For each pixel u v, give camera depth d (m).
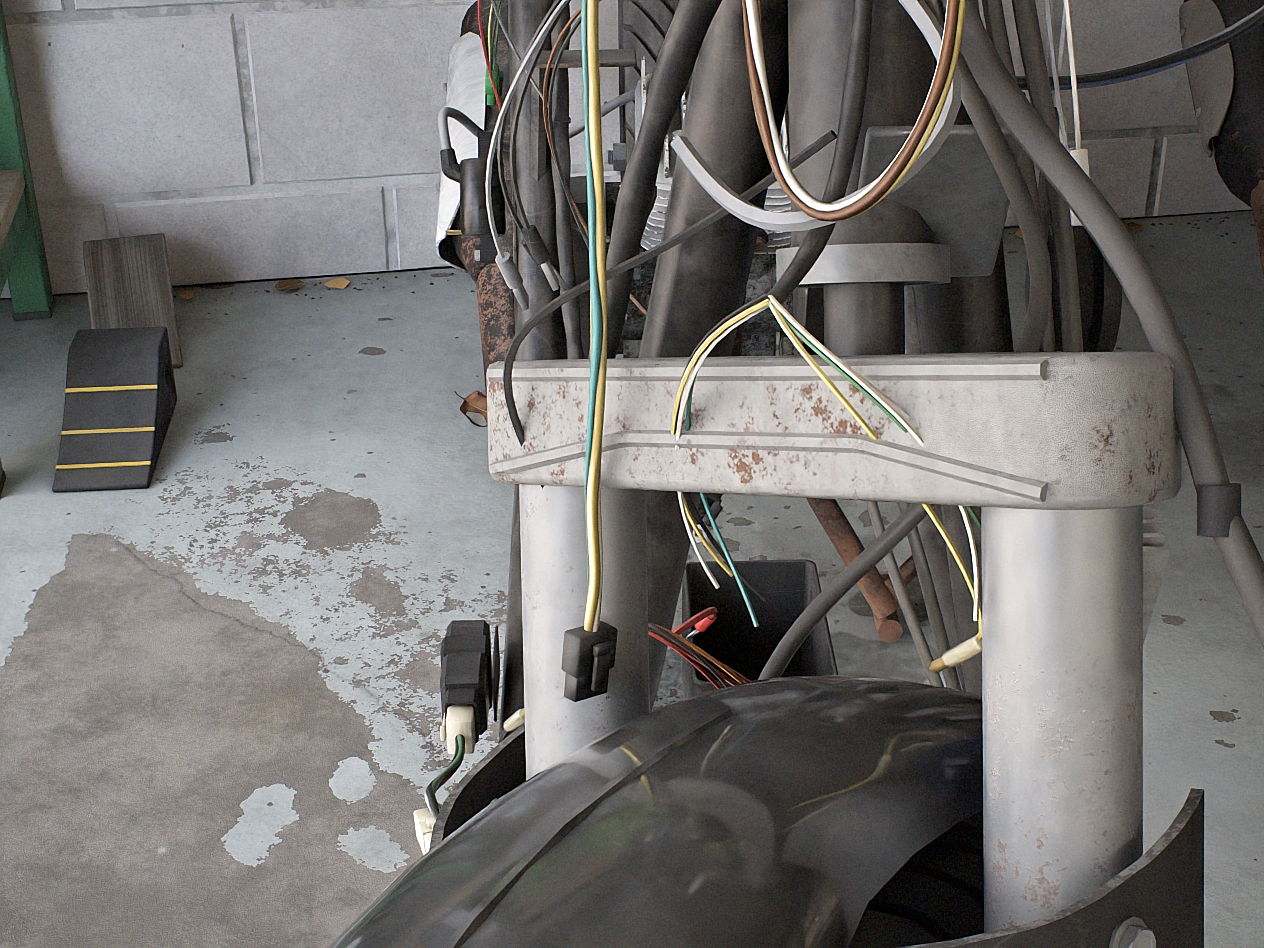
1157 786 1.319
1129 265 0.516
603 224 0.564
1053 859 0.511
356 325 2.056
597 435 0.587
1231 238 2.261
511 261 0.596
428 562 1.603
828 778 0.526
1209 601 1.535
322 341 2.018
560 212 1.262
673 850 0.491
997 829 0.523
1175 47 2.222
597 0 0.546
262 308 2.101
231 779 1.338
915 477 0.520
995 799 0.523
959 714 0.586
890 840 0.522
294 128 2.092
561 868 0.491
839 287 0.601
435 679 1.447
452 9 2.058
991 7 0.602
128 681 1.449
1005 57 0.614
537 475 0.618
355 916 1.208
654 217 1.287
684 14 0.599
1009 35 2.180
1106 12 2.186
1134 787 0.516
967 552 0.747
